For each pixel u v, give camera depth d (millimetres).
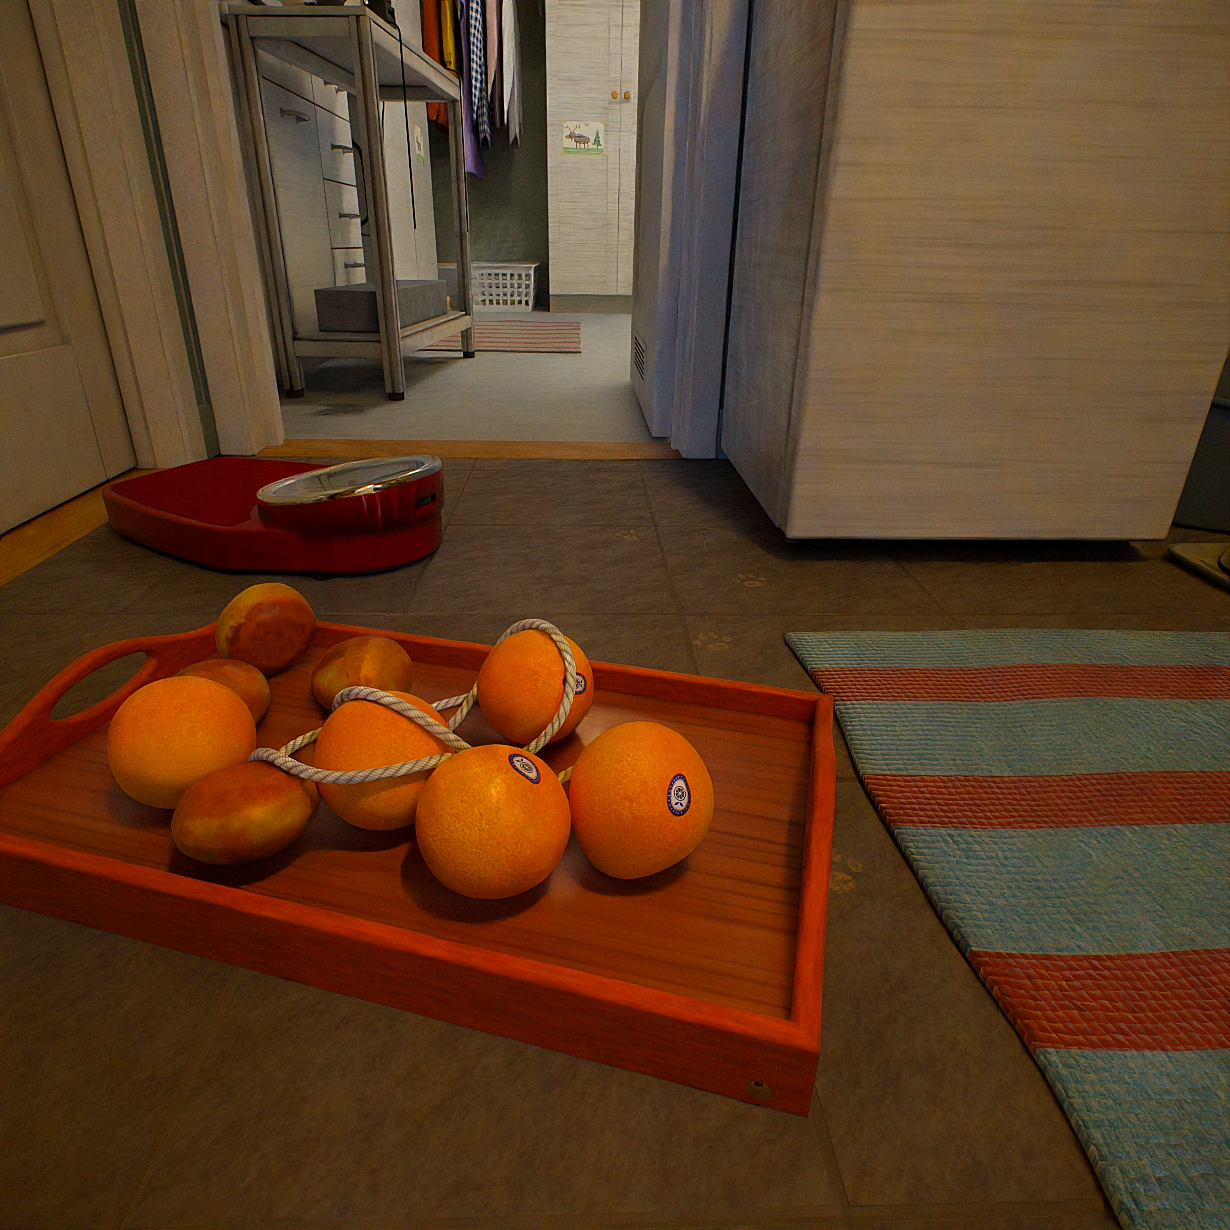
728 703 660
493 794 428
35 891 476
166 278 1303
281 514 938
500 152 4683
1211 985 444
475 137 4370
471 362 2684
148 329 1295
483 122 4163
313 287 2306
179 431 1367
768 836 521
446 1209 342
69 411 1198
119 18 1169
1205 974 451
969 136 832
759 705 653
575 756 598
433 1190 348
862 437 963
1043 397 950
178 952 461
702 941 442
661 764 449
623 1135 371
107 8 1139
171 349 1319
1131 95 821
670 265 1509
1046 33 796
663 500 1286
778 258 1054
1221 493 1155
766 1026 369
